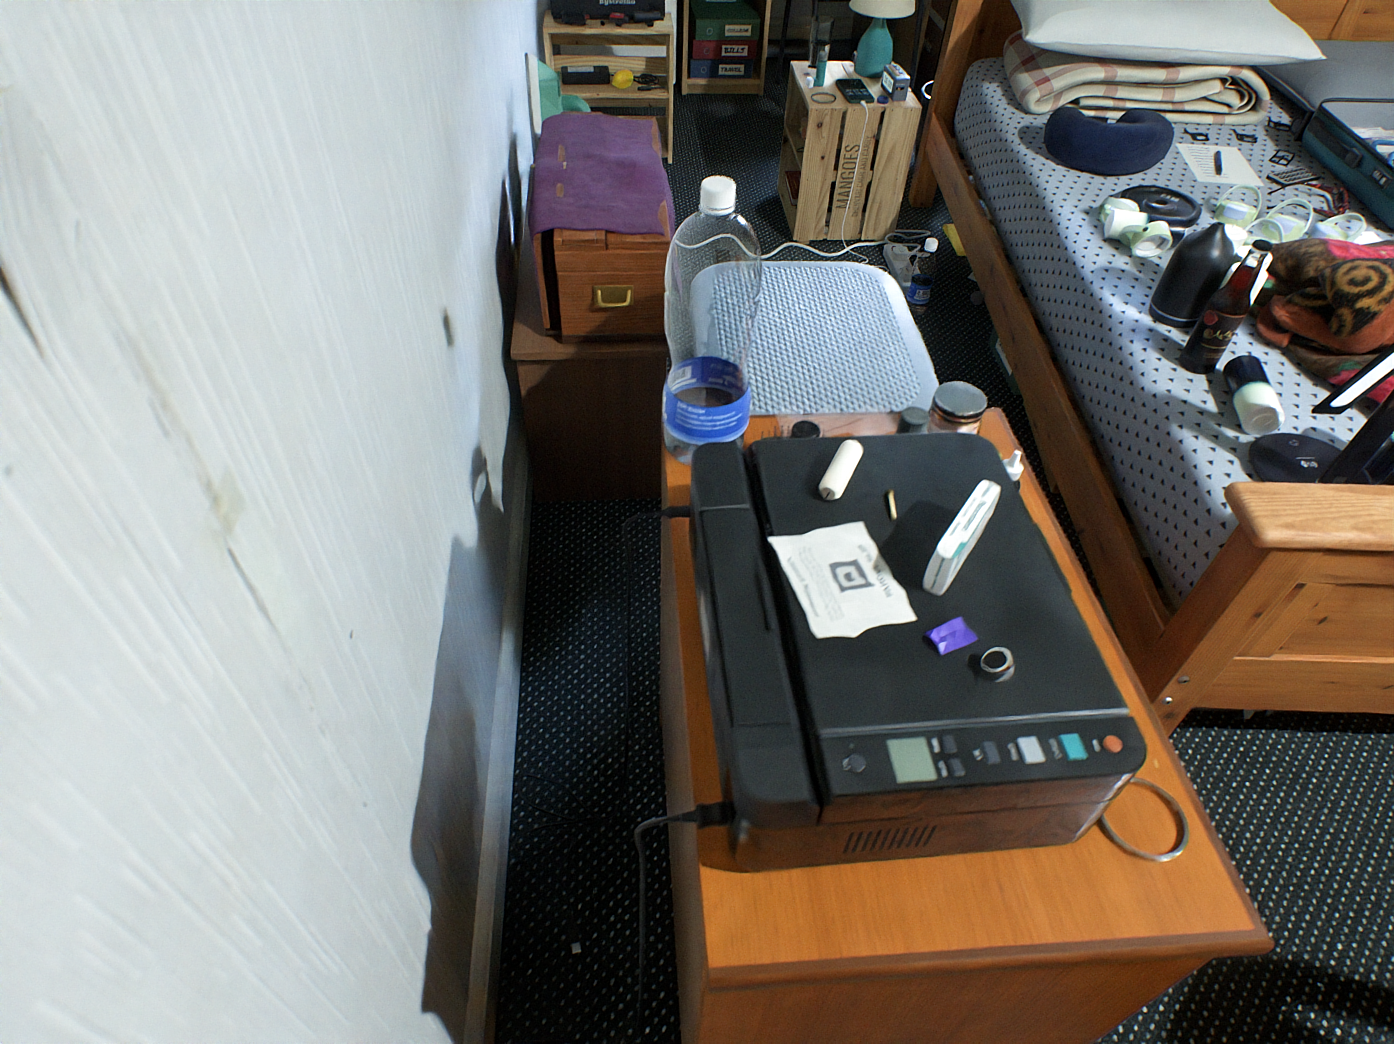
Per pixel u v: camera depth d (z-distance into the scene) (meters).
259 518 0.539
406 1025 0.839
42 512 0.341
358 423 0.748
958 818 0.646
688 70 3.567
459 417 1.212
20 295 0.326
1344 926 1.374
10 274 0.320
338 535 0.685
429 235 1.062
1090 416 1.714
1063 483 1.730
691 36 3.455
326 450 0.665
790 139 2.748
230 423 0.505
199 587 0.462
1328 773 1.553
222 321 0.500
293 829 0.577
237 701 0.501
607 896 1.361
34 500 0.337
